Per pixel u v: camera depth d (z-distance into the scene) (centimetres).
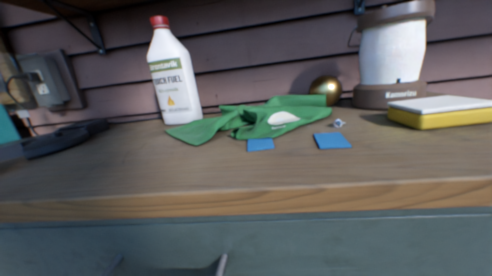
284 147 23.9
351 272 19.6
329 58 51.8
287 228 18.6
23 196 19.9
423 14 29.4
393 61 32.3
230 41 52.5
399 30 30.9
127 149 31.3
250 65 53.0
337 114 36.1
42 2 43.8
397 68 32.5
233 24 50.3
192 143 29.0
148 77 56.8
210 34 52.8
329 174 16.7
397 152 19.0
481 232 16.8
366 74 36.3
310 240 18.8
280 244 19.3
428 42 48.6
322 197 15.6
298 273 20.3
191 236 20.1
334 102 41.8
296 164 19.2
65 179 22.8
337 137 24.1
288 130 29.1
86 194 18.7
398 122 26.8
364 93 36.2
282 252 19.6
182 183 18.4
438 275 18.6
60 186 21.1
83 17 54.5
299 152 21.9
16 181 24.0
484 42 47.2
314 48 50.4
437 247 17.7
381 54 32.9
